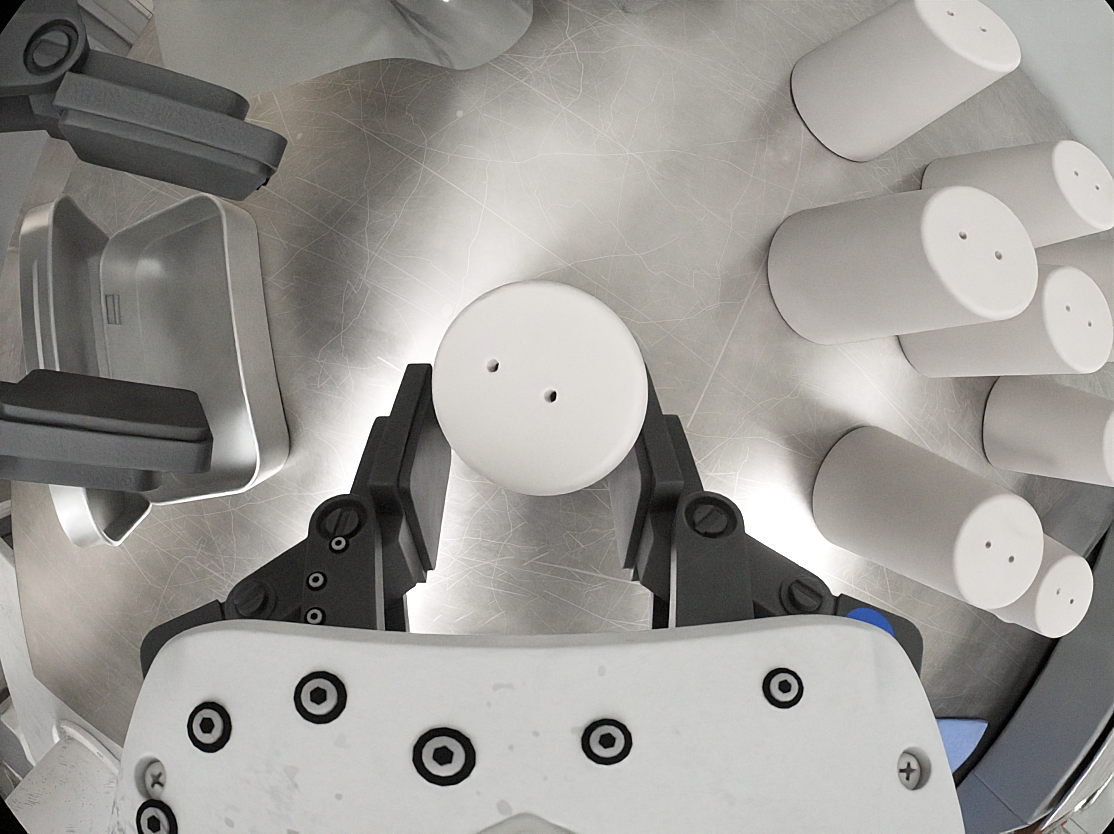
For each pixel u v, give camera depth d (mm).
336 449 146
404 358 145
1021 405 152
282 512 147
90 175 117
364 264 139
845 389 162
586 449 72
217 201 110
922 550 113
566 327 74
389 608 86
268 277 136
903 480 128
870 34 98
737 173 146
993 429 167
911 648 64
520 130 138
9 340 640
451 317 144
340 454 147
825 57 121
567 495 156
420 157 136
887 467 136
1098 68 104
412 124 133
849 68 112
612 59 136
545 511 156
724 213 148
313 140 130
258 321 131
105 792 216
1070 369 93
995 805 181
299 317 139
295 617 67
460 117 135
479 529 155
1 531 226
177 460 58
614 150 142
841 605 73
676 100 141
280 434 137
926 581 115
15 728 462
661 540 82
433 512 102
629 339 72
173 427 58
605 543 160
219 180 62
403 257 140
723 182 146
